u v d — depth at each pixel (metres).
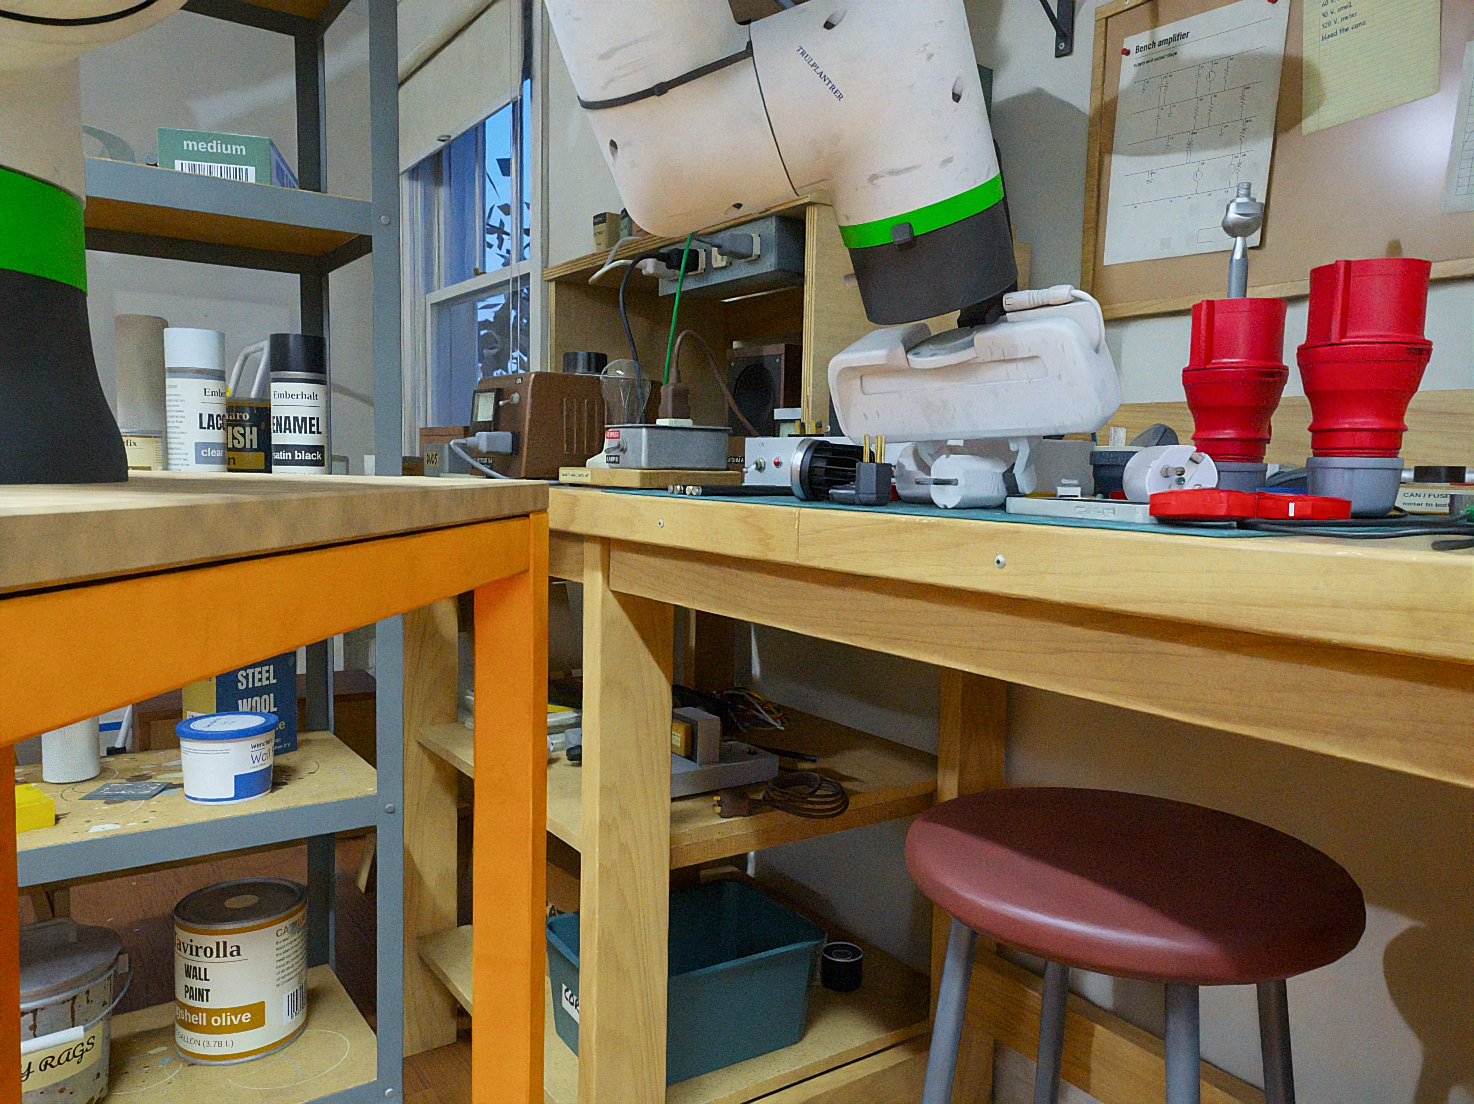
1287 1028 0.859
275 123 3.474
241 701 1.502
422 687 1.664
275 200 1.272
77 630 0.225
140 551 0.242
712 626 1.956
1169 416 1.238
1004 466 0.750
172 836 1.267
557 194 2.601
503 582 0.551
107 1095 1.390
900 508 0.736
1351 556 0.461
